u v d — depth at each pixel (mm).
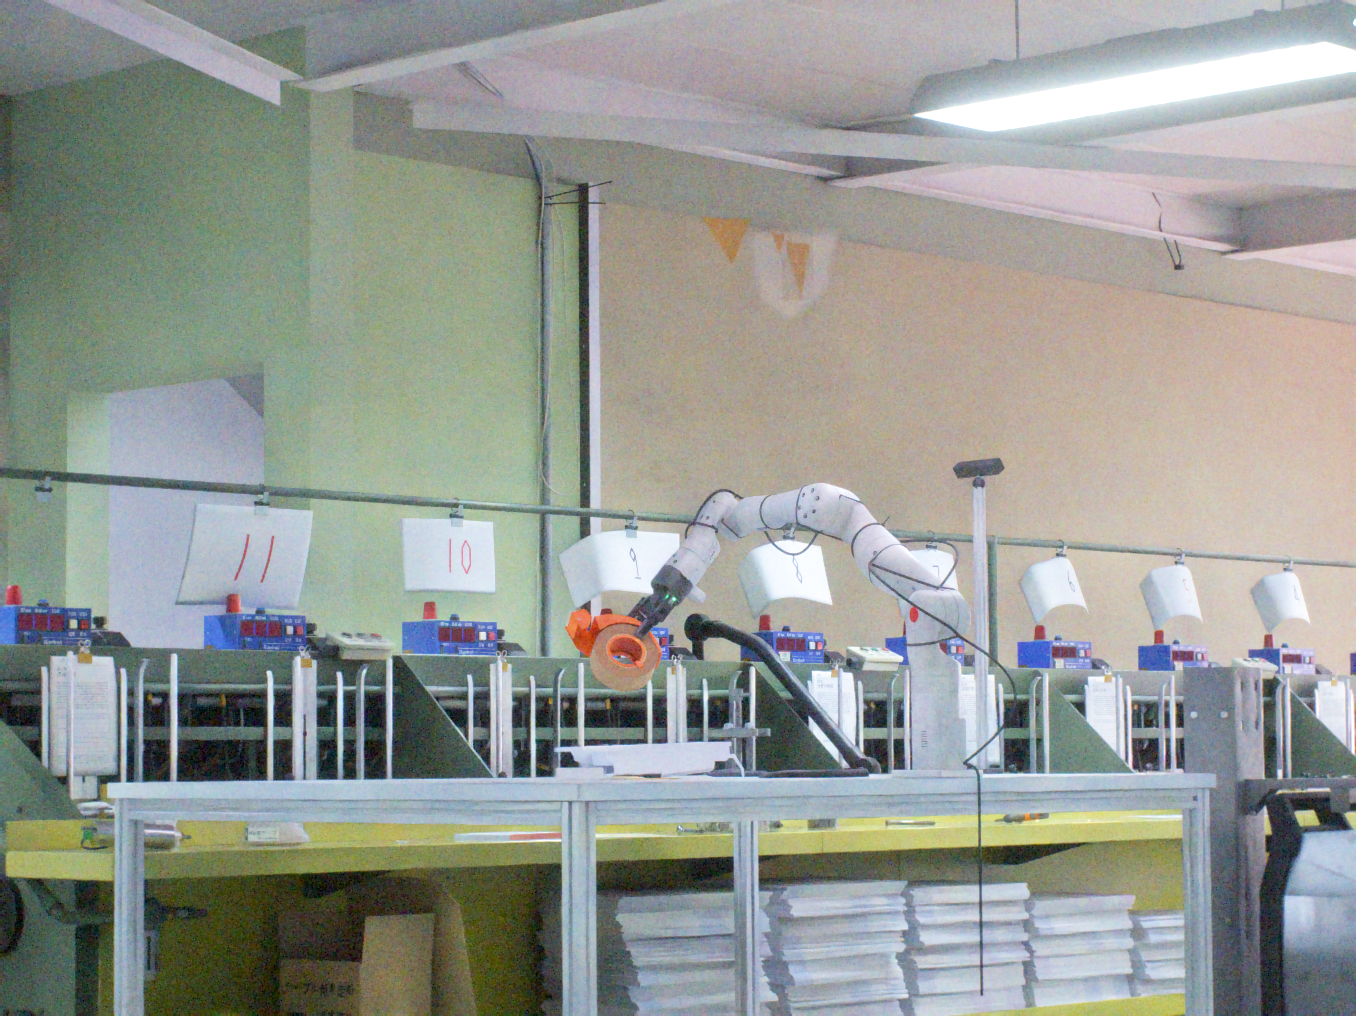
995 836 8383
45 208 10194
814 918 7937
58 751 7284
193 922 7042
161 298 9774
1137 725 10384
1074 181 11900
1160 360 12302
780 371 10746
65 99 10151
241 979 7127
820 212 10955
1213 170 10465
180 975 7008
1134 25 9478
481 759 7848
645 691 8663
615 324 10200
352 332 9418
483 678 8286
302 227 9347
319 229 9350
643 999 7506
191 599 7898
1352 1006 6928
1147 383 12233
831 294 10953
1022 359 11689
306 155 9351
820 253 10924
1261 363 12794
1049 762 9859
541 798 5432
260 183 9485
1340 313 13252
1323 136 11206
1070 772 9804
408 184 9607
